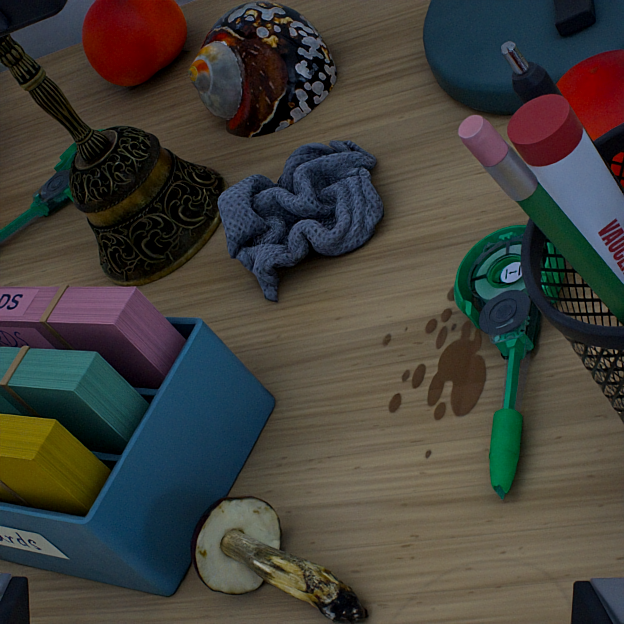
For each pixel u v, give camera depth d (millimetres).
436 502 495
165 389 529
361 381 555
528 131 362
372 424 537
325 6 755
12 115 879
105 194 659
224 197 630
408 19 702
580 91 510
